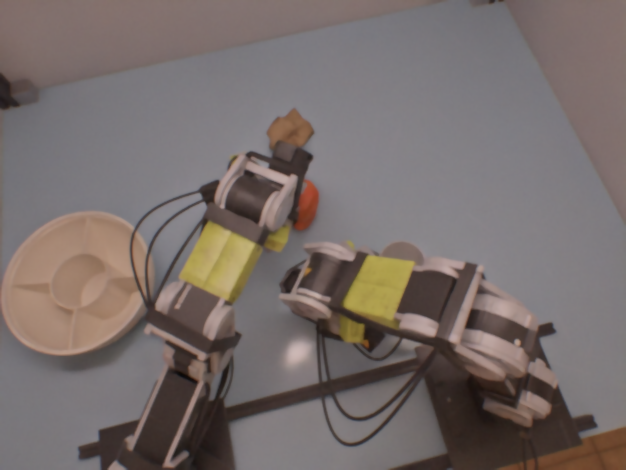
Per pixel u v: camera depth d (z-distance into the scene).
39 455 0.745
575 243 0.848
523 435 0.638
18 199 0.919
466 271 0.425
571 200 0.879
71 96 1.008
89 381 0.785
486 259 0.842
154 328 0.516
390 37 1.040
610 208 0.871
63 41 0.927
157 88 1.009
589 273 0.826
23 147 0.964
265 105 0.983
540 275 0.828
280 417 0.754
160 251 0.868
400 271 0.471
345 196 0.898
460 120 0.953
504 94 0.974
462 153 0.925
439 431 0.739
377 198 0.894
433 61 1.012
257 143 0.949
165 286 0.843
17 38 0.896
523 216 0.870
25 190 0.926
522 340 0.431
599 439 1.508
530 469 1.482
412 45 1.030
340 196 0.898
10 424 0.764
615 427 0.733
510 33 1.034
